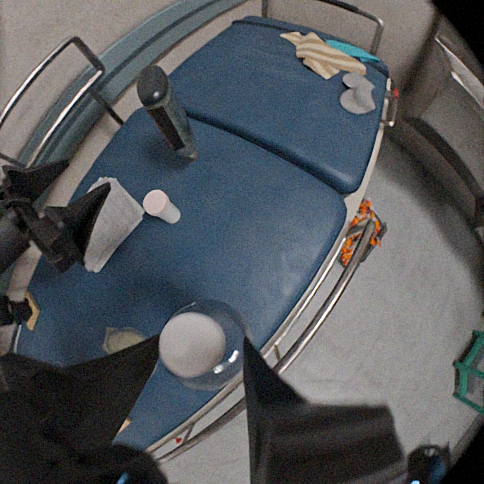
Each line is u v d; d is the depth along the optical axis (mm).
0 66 206
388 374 658
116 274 392
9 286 588
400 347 665
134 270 380
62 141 477
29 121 371
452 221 577
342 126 290
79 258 159
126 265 387
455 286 519
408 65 301
